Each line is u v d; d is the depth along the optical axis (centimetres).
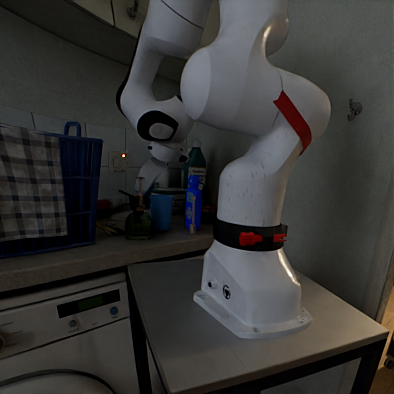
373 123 86.9
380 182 91.2
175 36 54.7
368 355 53.2
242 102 36.8
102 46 82.5
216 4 86.6
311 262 114.5
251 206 44.9
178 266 64.8
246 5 36.2
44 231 54.4
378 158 89.3
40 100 83.1
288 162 45.1
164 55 63.6
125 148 108.5
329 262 109.9
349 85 87.5
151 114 66.9
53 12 68.6
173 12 51.8
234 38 35.2
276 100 39.2
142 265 62.4
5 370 52.8
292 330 46.1
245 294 43.7
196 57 33.7
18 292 52.1
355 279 105.5
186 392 32.3
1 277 46.4
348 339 47.0
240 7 36.3
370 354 52.8
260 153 45.5
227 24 36.7
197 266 66.4
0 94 77.1
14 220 50.0
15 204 49.3
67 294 58.5
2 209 47.7
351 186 97.2
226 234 46.4
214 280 49.5
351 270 105.5
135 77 66.7
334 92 91.0
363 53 82.1
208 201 139.4
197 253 88.8
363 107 87.2
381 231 93.8
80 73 88.3
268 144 45.1
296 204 111.6
